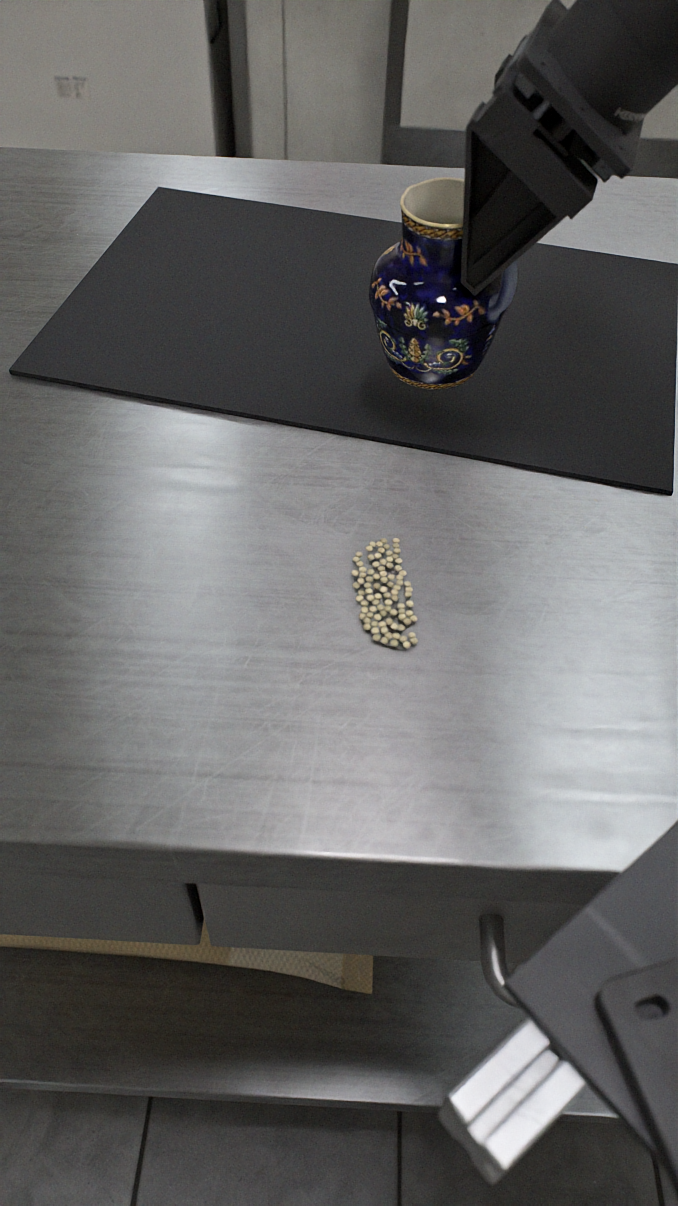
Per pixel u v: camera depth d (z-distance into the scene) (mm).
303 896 510
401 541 550
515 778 448
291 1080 940
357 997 994
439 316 524
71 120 1889
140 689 476
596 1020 342
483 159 467
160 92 1839
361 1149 1093
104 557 535
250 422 618
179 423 615
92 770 445
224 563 535
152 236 763
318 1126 1108
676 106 1711
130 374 641
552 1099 330
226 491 574
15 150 868
